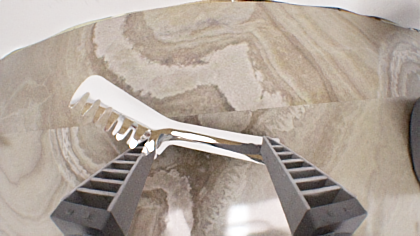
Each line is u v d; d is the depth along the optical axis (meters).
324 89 0.214
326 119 0.204
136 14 0.243
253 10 0.243
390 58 0.231
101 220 0.069
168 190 0.187
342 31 0.239
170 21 0.238
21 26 0.190
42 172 0.187
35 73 0.224
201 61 0.222
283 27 0.236
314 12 0.247
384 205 0.174
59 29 0.237
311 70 0.220
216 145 0.152
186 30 0.234
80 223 0.065
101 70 0.221
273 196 0.184
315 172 0.106
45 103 0.212
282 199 0.106
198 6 0.245
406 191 0.176
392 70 0.225
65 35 0.240
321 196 0.087
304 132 0.201
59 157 0.193
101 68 0.222
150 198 0.184
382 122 0.202
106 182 0.096
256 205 0.183
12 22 0.174
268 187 0.187
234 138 0.159
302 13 0.245
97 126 0.203
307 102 0.210
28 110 0.209
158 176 0.190
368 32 0.243
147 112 0.136
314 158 0.193
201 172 0.191
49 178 0.186
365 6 0.229
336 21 0.244
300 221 0.079
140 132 0.129
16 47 0.235
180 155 0.196
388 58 0.231
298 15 0.243
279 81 0.216
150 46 0.228
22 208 0.173
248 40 0.230
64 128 0.202
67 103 0.211
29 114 0.208
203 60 0.222
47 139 0.198
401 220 0.165
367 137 0.198
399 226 0.163
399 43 0.242
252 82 0.216
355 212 0.066
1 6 0.138
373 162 0.189
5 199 0.174
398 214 0.168
